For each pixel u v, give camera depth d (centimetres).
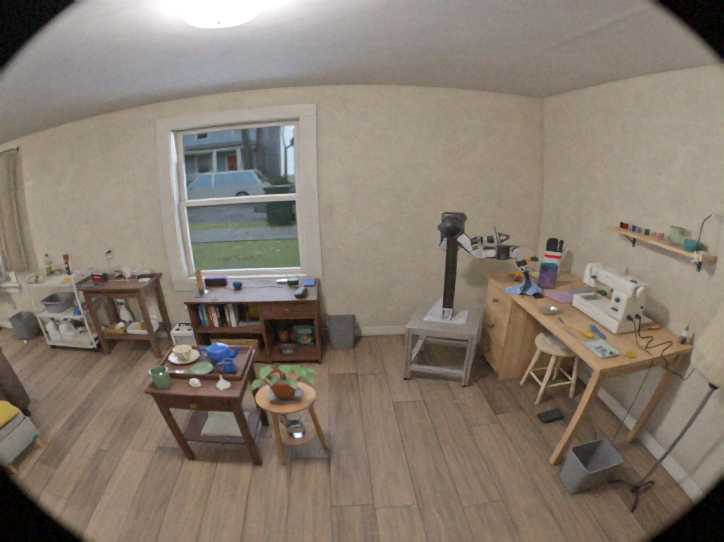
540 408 194.2
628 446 145.0
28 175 228.3
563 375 227.2
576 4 73.1
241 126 248.4
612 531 90.4
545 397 204.7
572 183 227.2
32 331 266.4
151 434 167.9
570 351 184.4
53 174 232.1
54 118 188.6
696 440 106.5
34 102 134.5
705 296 119.9
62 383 202.1
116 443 154.0
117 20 74.4
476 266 288.9
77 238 254.9
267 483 142.0
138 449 153.1
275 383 148.7
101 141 228.7
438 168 259.3
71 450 137.9
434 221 273.5
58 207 243.1
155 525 102.3
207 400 137.6
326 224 268.9
